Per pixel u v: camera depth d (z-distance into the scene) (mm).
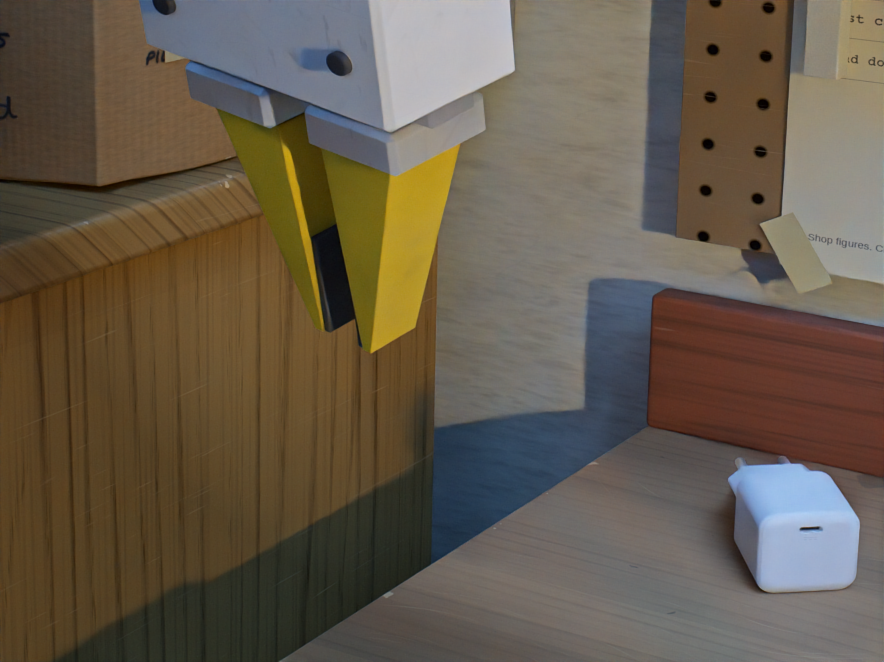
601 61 960
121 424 775
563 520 825
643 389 981
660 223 960
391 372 933
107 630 785
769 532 757
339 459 906
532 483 1022
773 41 889
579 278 987
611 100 961
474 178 1006
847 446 882
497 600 753
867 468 879
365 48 406
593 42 960
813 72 869
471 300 1020
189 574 824
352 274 466
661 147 953
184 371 803
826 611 752
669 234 959
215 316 815
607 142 966
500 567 781
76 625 768
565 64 970
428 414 966
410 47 410
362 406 916
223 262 815
